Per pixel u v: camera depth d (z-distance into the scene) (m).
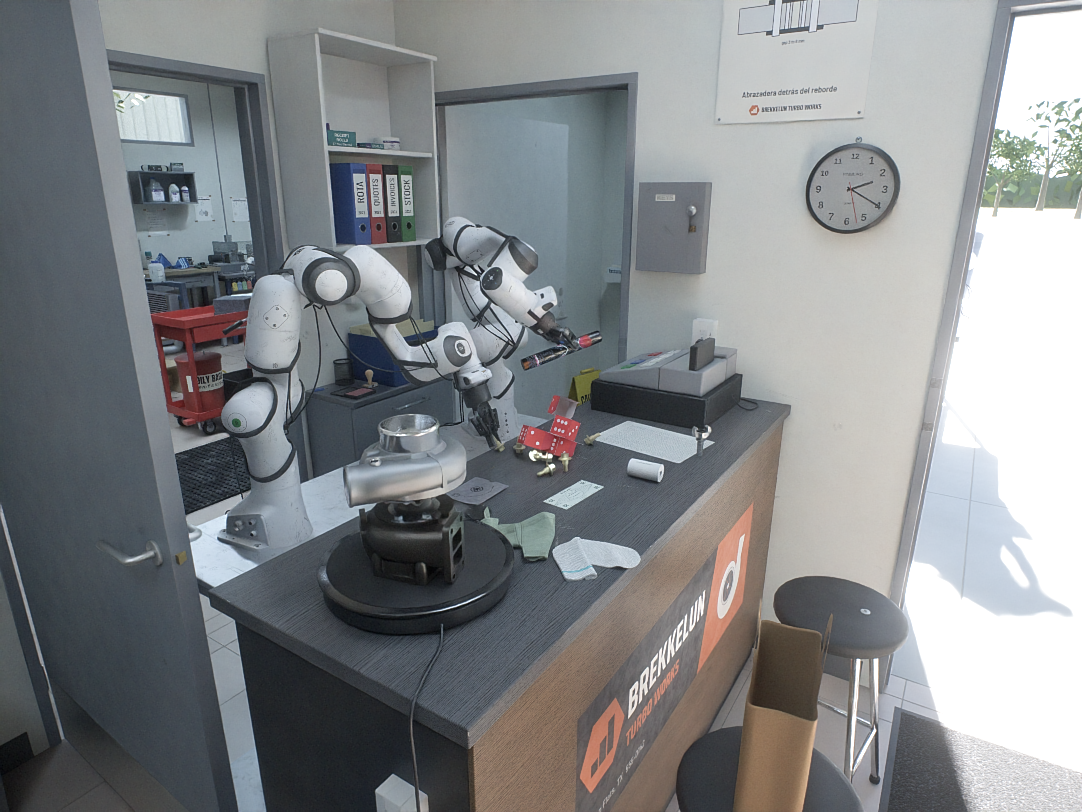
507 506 1.528
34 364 1.460
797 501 2.364
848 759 1.760
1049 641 2.639
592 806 1.363
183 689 1.426
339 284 1.420
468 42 2.617
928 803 1.925
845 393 2.184
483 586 1.128
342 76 2.597
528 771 1.090
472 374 1.768
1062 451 4.624
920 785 1.984
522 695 1.028
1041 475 4.223
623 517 1.478
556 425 1.752
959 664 2.511
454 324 1.795
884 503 2.204
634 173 2.385
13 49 1.150
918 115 1.886
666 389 2.062
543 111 3.777
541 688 1.078
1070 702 2.318
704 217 2.237
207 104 7.673
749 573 2.231
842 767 2.056
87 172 1.102
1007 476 4.207
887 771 2.039
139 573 1.406
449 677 0.985
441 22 2.661
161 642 1.431
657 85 2.263
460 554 1.167
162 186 7.403
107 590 1.548
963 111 1.828
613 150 4.395
